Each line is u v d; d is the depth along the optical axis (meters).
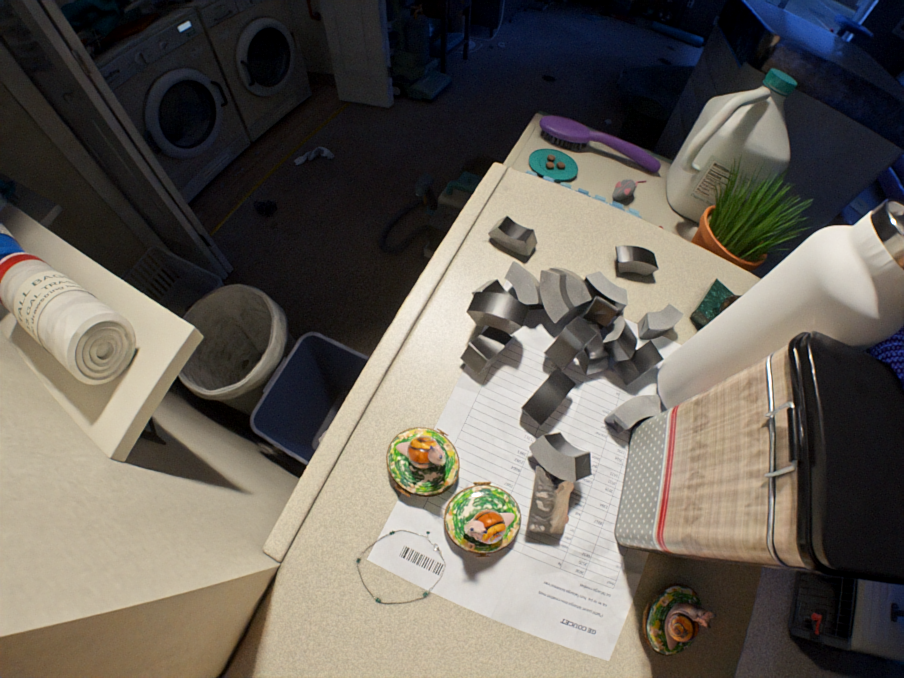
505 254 0.375
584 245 0.383
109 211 1.065
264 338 1.210
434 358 0.326
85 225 0.996
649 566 0.246
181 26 1.141
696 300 0.355
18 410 0.173
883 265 0.110
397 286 1.455
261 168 1.809
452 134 1.907
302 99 2.076
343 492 0.276
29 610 0.068
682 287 0.362
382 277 1.474
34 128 0.702
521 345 0.331
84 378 0.216
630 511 0.247
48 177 0.806
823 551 0.089
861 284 0.121
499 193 0.416
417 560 0.254
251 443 1.021
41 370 0.252
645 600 0.235
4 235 0.276
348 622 0.233
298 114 2.047
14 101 0.619
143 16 1.190
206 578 0.164
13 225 0.347
